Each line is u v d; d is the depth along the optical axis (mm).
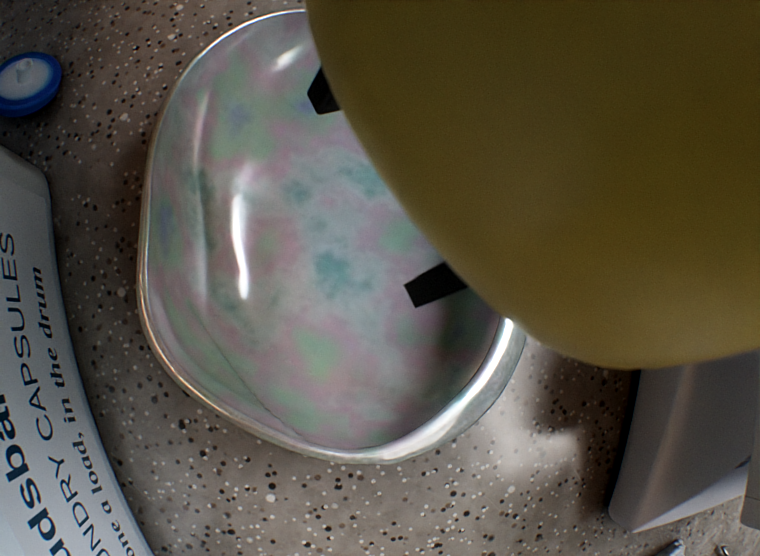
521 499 134
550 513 135
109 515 90
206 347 96
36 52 108
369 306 124
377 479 126
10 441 60
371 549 123
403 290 125
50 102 115
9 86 97
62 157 116
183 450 116
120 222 119
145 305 78
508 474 134
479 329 114
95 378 112
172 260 96
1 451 55
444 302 122
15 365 72
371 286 126
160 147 90
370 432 98
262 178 122
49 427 79
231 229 117
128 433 113
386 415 105
